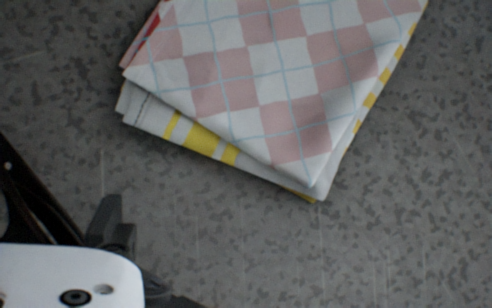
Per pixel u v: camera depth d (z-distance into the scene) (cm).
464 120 39.1
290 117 35.9
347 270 37.2
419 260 38.0
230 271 36.1
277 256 36.6
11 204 25.4
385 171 38.0
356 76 35.7
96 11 35.9
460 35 39.5
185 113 35.1
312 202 36.7
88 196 35.1
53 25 35.5
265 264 36.4
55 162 34.9
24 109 34.9
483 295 38.5
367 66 35.8
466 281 38.4
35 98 35.0
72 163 35.1
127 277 18.1
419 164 38.4
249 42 35.9
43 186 28.7
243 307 36.0
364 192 37.7
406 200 38.1
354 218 37.5
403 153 38.3
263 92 35.8
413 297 37.7
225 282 36.0
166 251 35.6
